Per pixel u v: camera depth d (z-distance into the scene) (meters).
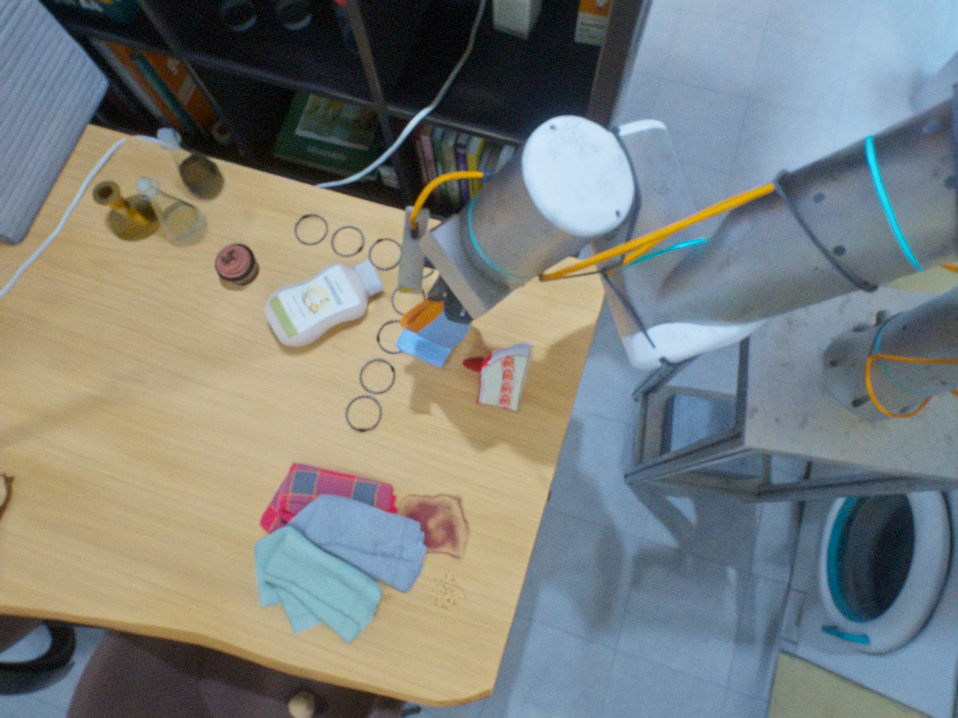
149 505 0.914
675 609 1.825
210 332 0.983
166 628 0.870
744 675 1.774
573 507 1.911
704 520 1.888
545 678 1.788
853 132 2.222
